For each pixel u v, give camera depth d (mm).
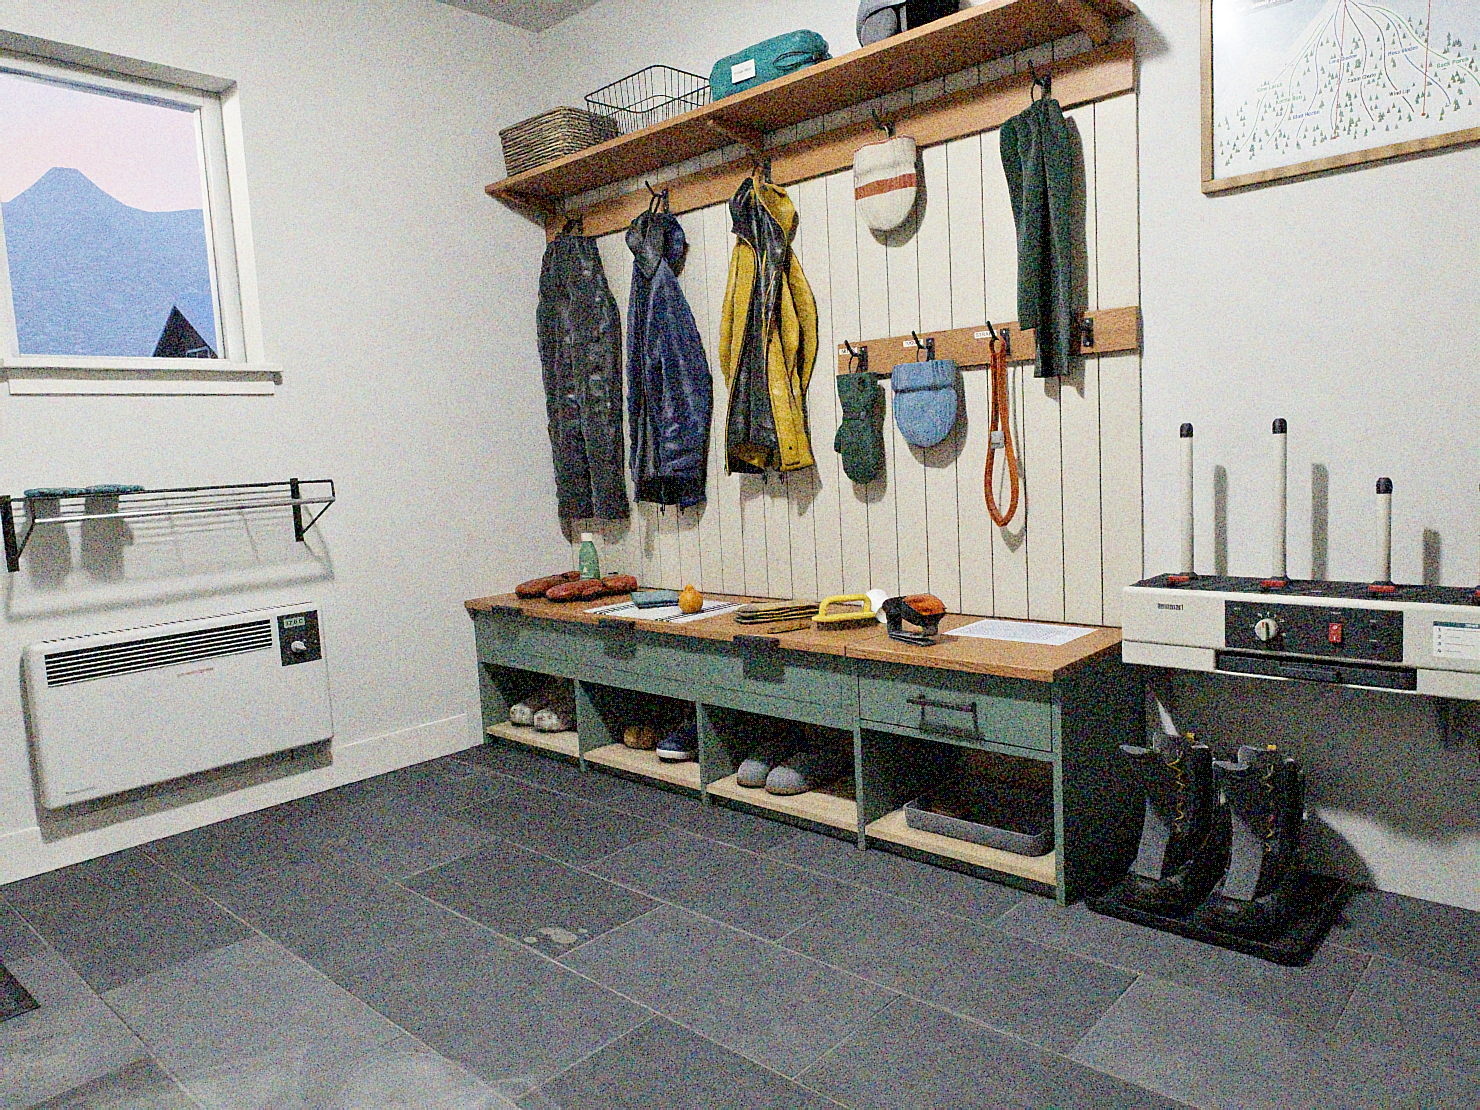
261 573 2916
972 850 2234
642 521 3455
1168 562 2295
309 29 2972
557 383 3516
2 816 2477
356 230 3095
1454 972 1765
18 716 2495
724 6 2983
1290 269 2067
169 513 2503
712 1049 1650
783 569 3054
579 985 1871
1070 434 2406
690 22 3079
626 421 3454
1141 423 2302
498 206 3464
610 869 2381
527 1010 1796
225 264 2937
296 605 2911
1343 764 2101
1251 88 2067
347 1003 1849
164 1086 1628
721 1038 1679
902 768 2517
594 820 2703
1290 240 2061
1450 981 1737
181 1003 1878
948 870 2282
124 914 2272
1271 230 2082
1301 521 2104
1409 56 1886
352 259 3088
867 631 2499
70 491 2350
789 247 2862
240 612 2824
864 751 2395
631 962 1944
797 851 2429
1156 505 2299
